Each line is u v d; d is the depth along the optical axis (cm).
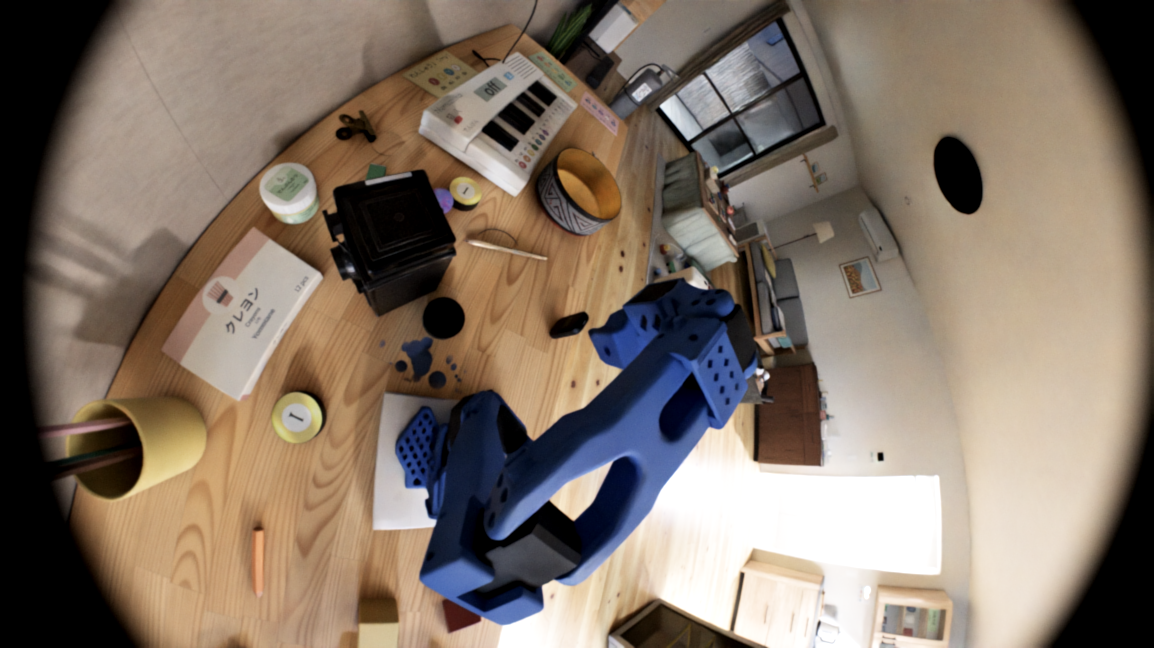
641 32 233.7
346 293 22.9
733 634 80.2
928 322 186.1
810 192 355.4
